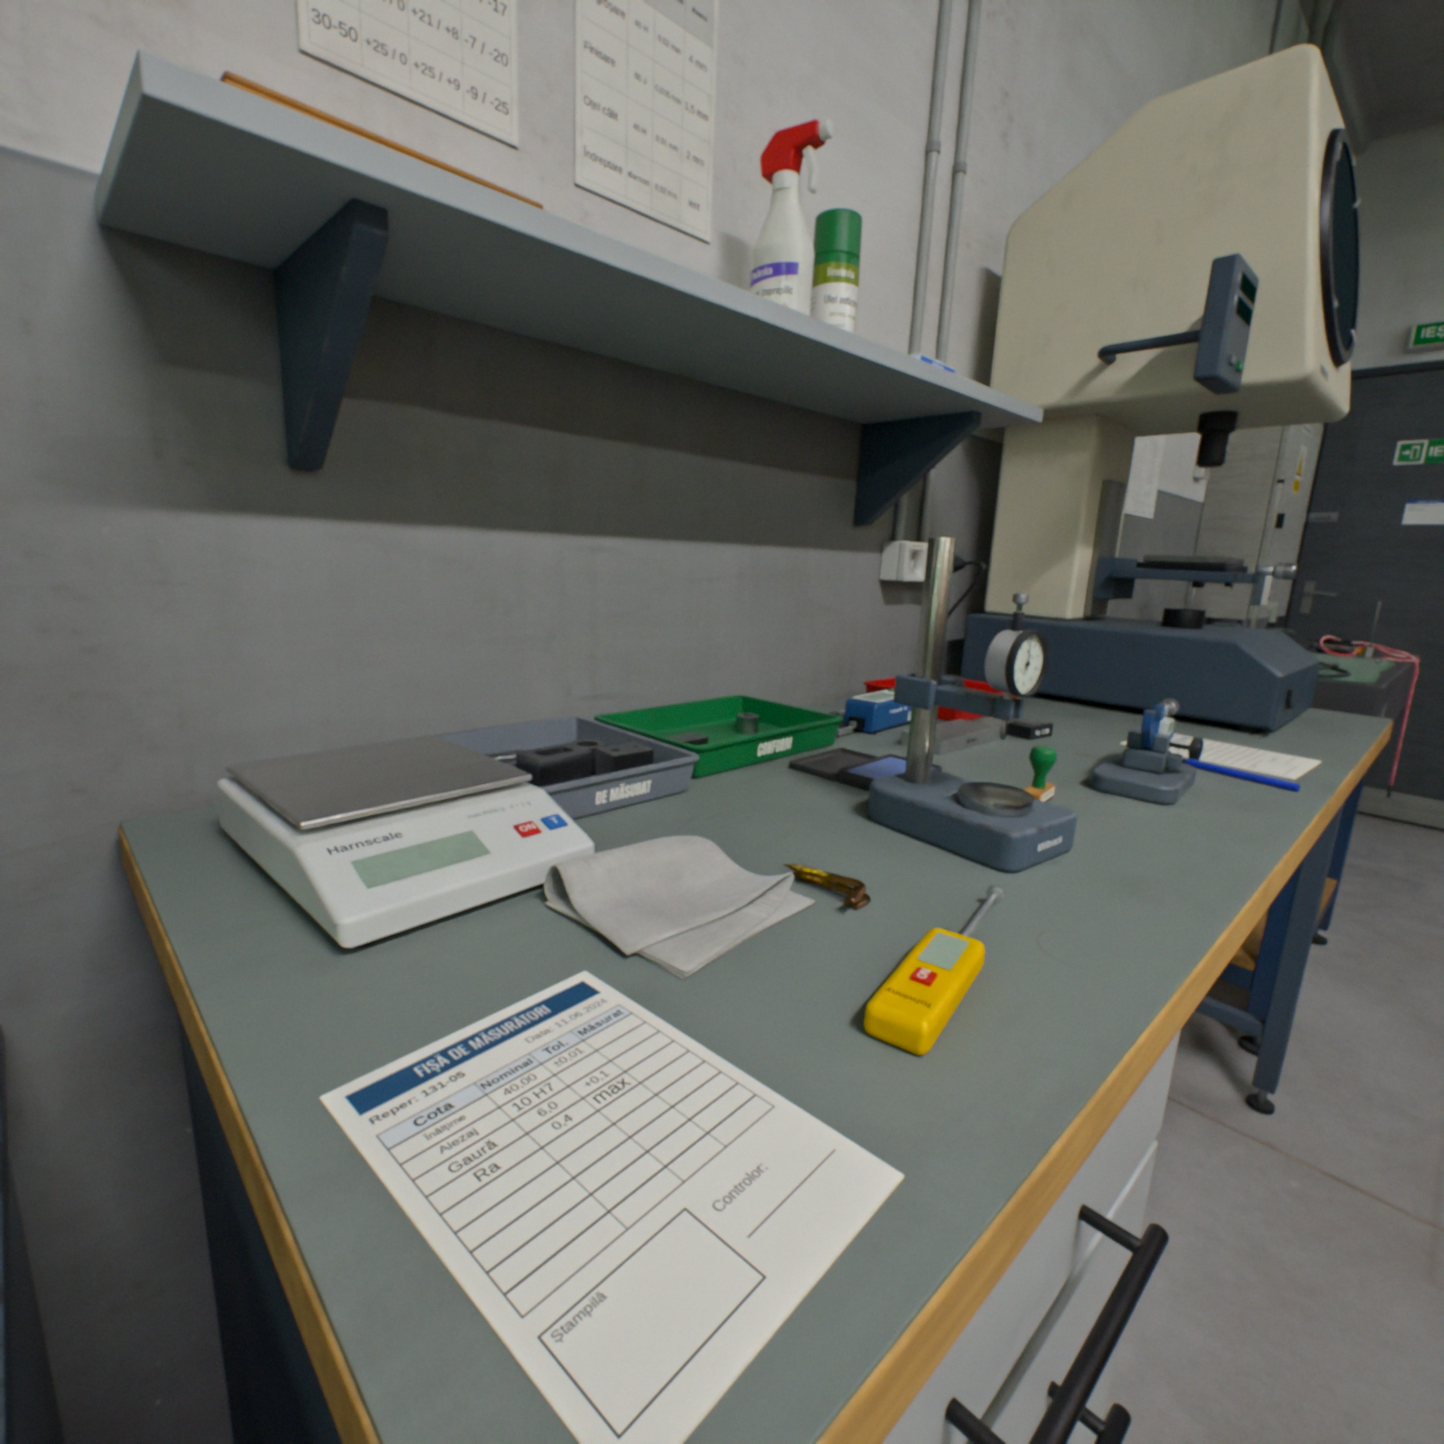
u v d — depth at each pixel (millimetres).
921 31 1190
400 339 739
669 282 654
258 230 572
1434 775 3366
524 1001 404
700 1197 285
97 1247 700
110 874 655
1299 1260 1212
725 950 462
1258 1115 1536
